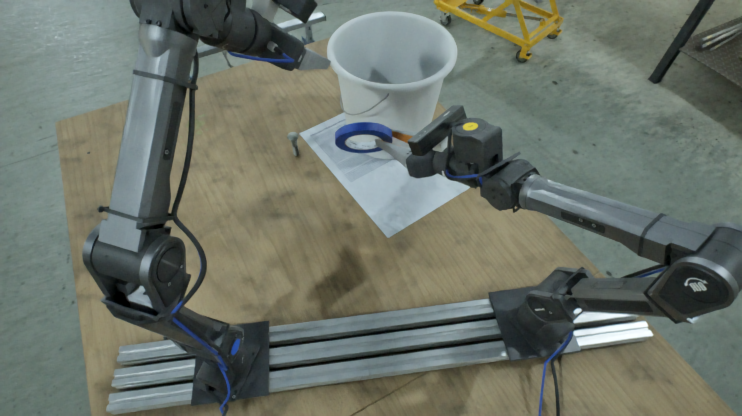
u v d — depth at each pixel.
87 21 3.139
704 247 0.462
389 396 0.788
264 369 0.785
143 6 0.417
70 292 1.850
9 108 2.576
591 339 0.814
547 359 0.773
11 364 1.672
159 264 0.443
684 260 0.458
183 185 0.464
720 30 2.521
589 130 2.387
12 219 2.086
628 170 2.210
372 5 3.209
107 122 1.241
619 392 0.786
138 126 0.429
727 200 2.086
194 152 1.164
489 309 0.853
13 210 2.119
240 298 0.908
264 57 0.577
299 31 3.018
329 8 3.193
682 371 0.806
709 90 2.573
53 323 1.768
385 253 0.968
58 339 1.728
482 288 0.913
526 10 3.134
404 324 0.840
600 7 3.142
